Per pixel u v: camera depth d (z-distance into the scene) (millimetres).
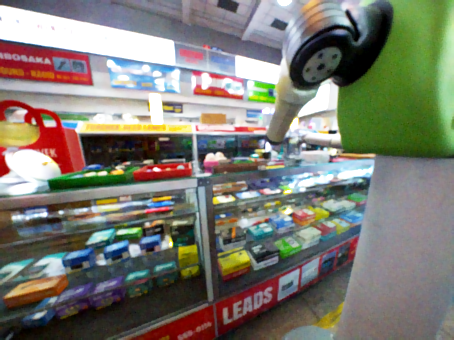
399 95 184
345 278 978
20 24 5180
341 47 197
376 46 203
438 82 152
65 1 5629
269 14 7419
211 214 509
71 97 6283
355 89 246
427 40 151
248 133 2128
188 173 480
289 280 773
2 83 5169
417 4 155
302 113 8932
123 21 6492
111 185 377
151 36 7030
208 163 654
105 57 6492
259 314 729
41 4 5383
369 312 286
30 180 348
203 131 1884
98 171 507
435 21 145
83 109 6530
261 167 604
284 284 762
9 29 5097
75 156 629
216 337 637
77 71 6153
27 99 5732
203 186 478
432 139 172
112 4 6222
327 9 189
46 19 5430
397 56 179
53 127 552
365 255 296
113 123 1556
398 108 189
